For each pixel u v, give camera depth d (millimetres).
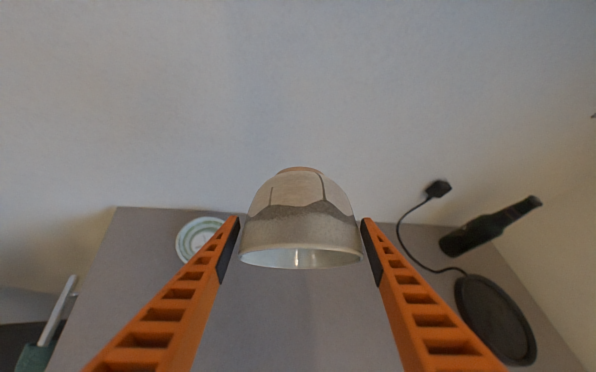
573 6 253
